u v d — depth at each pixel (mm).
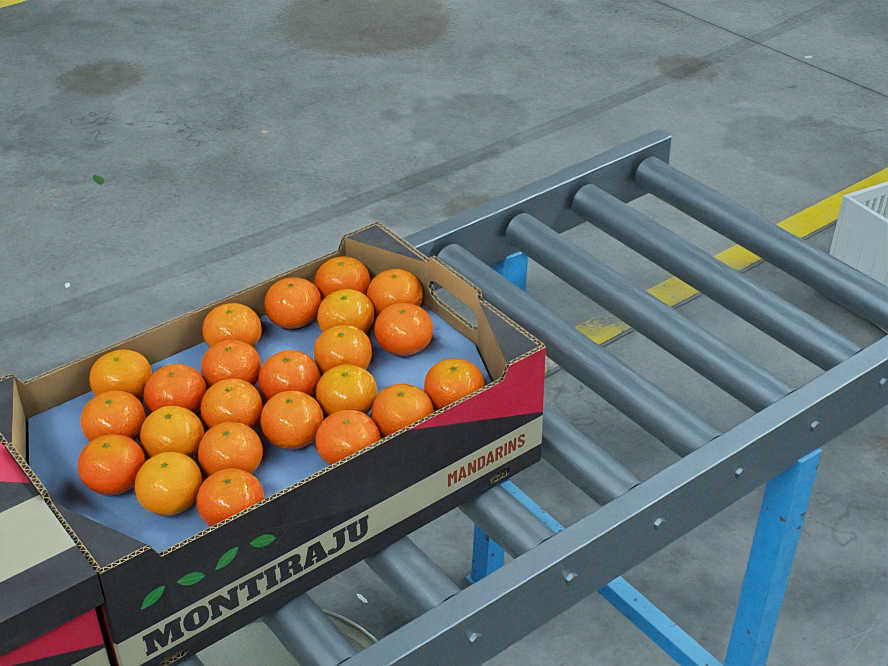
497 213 1809
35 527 1135
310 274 1490
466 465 1346
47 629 1088
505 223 1830
